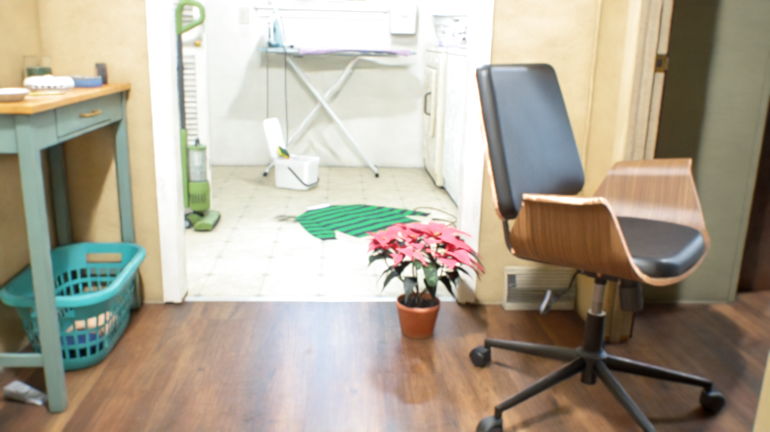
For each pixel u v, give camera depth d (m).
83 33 2.188
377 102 4.982
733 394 1.901
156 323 2.279
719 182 2.457
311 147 5.041
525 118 1.753
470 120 2.328
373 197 4.160
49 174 2.262
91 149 2.289
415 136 5.066
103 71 2.124
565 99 2.341
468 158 2.363
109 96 2.079
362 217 3.654
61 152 2.244
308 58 4.868
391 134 5.051
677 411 1.807
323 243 3.212
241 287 2.626
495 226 2.449
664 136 2.398
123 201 2.282
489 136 1.621
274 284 2.667
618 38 2.117
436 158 4.350
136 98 2.253
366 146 5.064
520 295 2.455
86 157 2.295
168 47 2.215
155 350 2.084
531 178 1.735
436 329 2.292
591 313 1.757
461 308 2.477
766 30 2.318
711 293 2.575
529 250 1.598
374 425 1.713
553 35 2.281
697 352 2.161
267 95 4.539
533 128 1.781
